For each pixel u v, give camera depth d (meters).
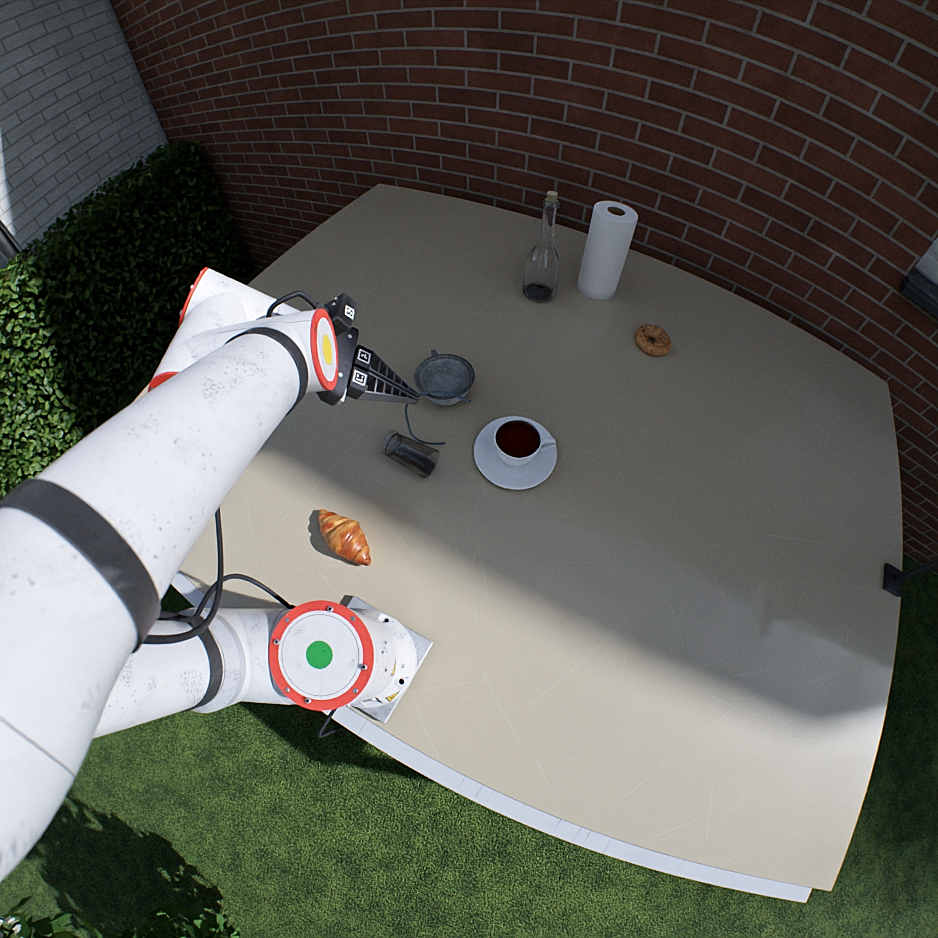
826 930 0.650
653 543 0.660
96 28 0.899
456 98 1.018
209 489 0.176
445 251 1.041
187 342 0.336
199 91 1.284
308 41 0.964
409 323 0.906
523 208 1.279
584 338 0.880
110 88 1.169
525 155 1.103
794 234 0.847
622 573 0.638
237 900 0.850
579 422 0.775
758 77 0.581
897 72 0.374
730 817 0.431
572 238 1.074
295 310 0.455
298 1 0.823
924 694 1.055
